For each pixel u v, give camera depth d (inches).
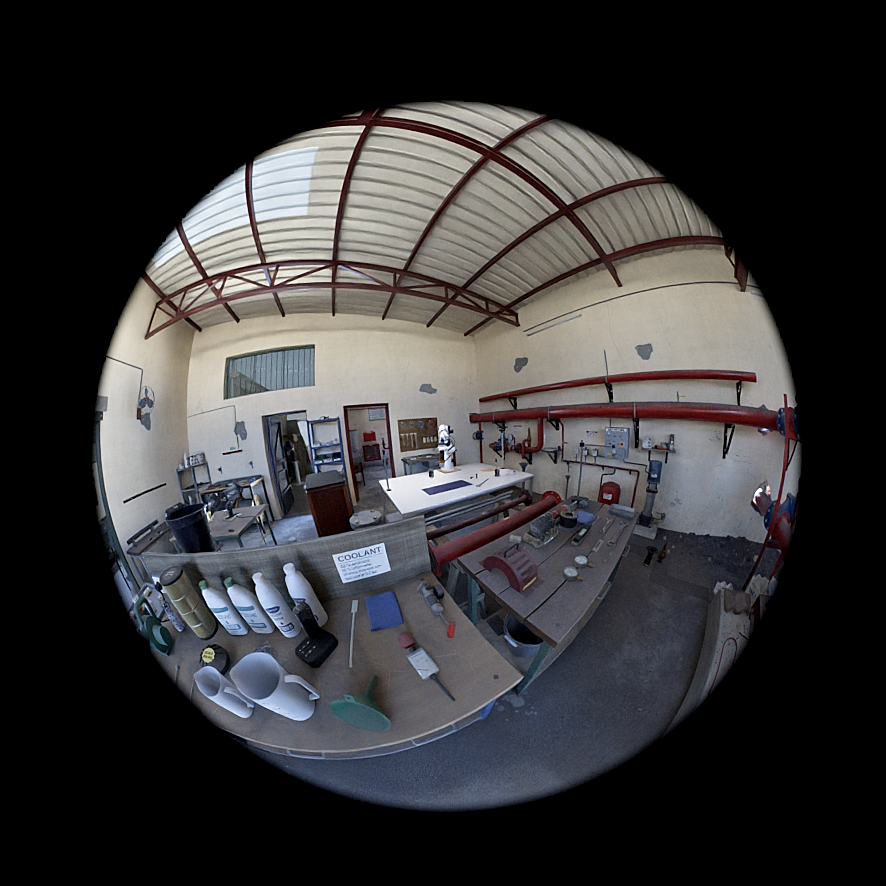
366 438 303.65
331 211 31.87
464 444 194.00
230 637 8.71
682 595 24.66
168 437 43.85
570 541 33.89
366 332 134.01
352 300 107.28
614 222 25.07
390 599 23.61
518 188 26.94
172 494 44.71
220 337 70.12
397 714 7.71
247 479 94.51
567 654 28.78
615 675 16.33
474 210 43.40
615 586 45.06
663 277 32.70
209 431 79.06
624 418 81.67
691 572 29.60
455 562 40.52
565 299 92.43
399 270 81.22
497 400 173.28
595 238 39.44
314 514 73.74
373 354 140.12
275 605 13.66
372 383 143.43
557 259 66.34
